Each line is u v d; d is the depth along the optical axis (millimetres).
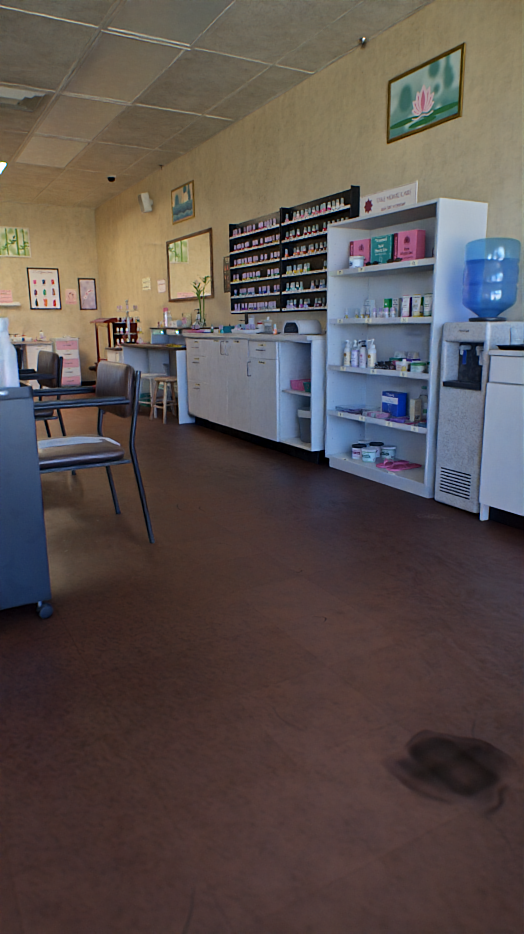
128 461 2793
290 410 4800
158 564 2652
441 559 2672
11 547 2049
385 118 3982
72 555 2767
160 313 7813
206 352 5755
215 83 4722
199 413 6062
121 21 3738
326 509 3405
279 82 4714
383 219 3773
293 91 4810
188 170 6612
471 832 1244
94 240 9832
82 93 4892
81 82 4670
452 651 1927
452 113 3507
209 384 5771
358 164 4258
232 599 2307
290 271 5045
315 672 1820
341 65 4289
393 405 4052
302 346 4744
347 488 3830
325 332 4442
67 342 9517
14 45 4041
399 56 3815
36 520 2071
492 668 1830
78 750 1498
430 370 3418
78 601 2305
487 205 3384
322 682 1769
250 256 5676
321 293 4795
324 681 1774
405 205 3527
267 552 2776
